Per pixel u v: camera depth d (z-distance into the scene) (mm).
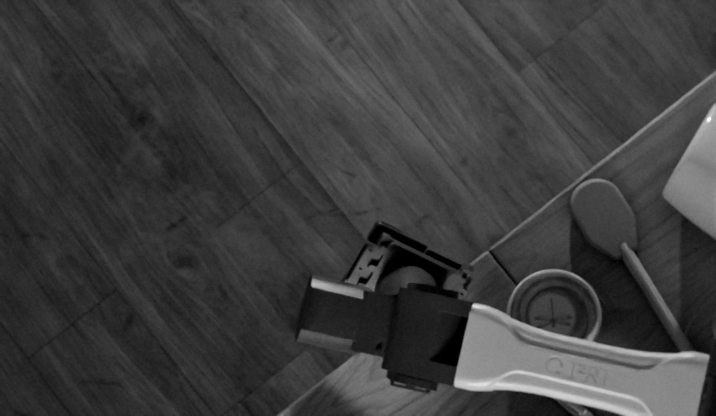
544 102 2384
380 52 2406
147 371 2373
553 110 2382
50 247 2402
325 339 1154
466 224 2371
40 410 2376
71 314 2389
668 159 1467
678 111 1471
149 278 2388
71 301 2391
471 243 2368
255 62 2415
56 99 2426
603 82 2383
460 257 2366
